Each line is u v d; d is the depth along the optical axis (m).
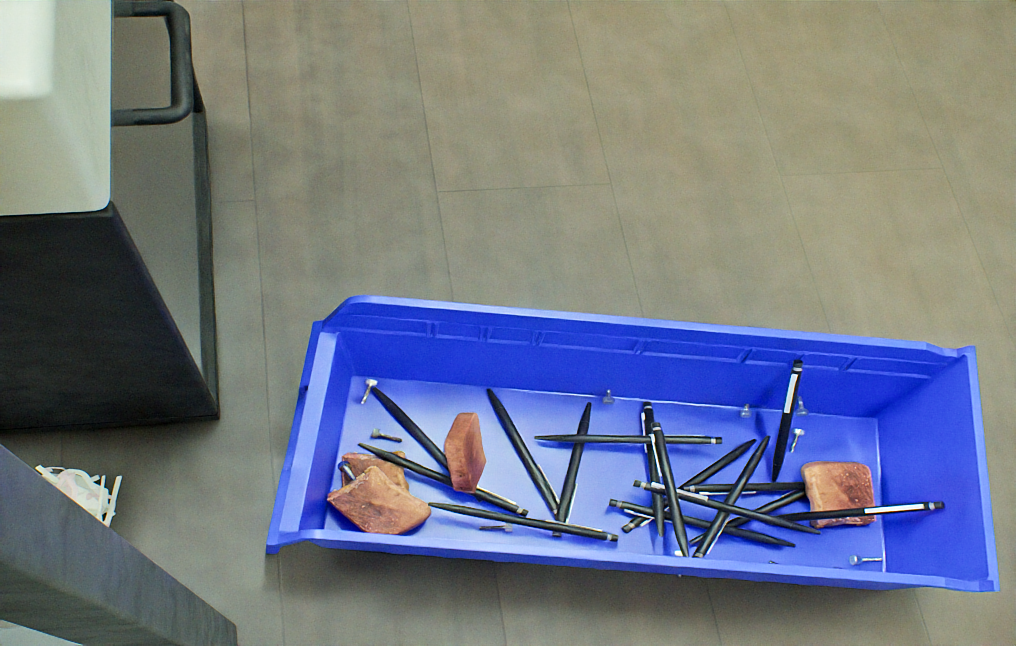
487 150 1.090
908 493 0.904
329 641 0.864
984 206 1.101
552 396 0.970
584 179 1.082
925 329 1.031
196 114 1.055
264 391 0.957
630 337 0.867
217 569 0.884
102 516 0.897
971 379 0.843
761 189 1.092
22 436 0.923
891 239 1.075
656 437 0.926
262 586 0.880
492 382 0.961
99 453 0.921
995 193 1.109
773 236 1.067
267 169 1.062
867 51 1.184
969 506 0.812
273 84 1.109
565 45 1.159
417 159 1.080
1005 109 1.161
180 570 0.881
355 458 0.915
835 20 1.202
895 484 0.929
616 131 1.112
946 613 0.909
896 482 0.928
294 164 1.067
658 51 1.164
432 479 0.911
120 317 0.698
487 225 1.050
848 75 1.167
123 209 0.646
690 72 1.154
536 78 1.136
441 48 1.146
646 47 1.166
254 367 0.966
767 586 0.909
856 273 1.054
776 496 0.942
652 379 0.935
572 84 1.136
